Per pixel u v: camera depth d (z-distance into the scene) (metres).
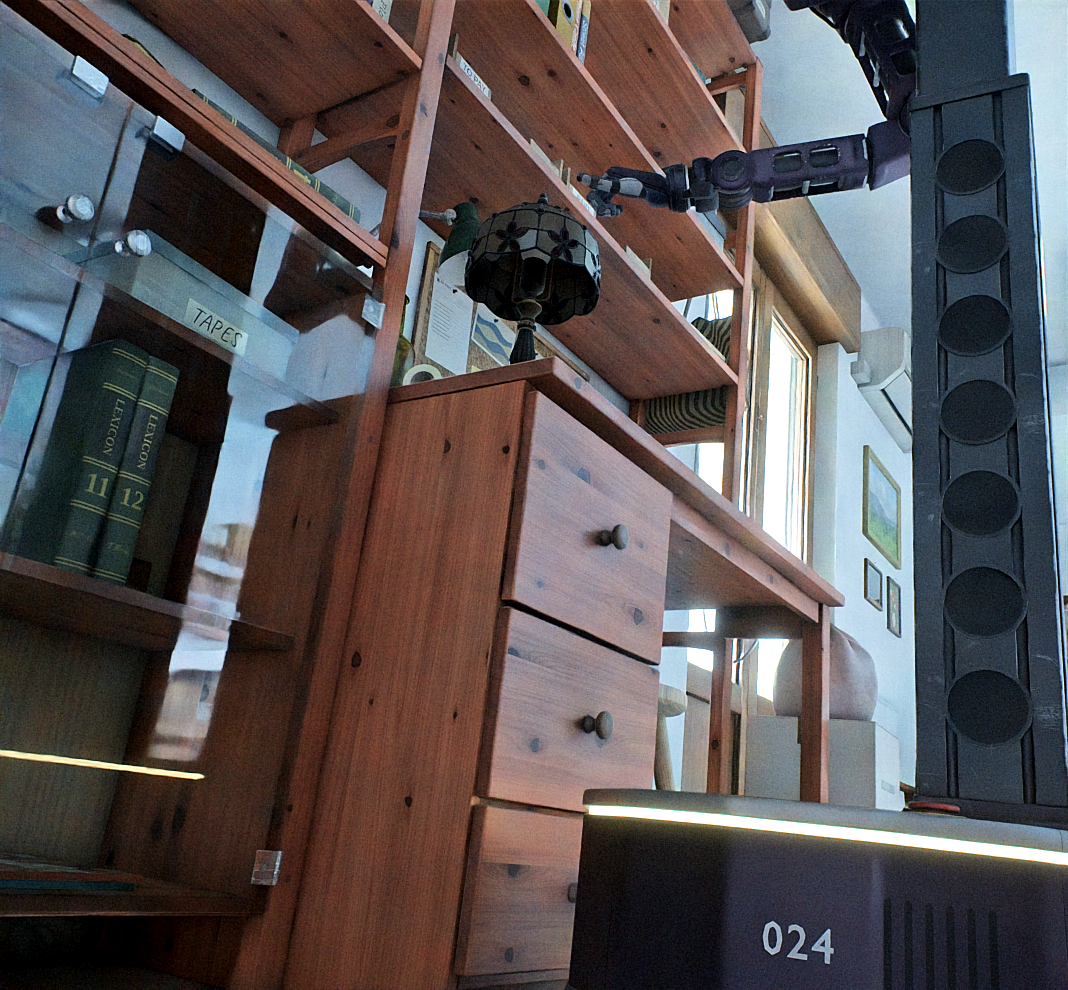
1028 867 0.643
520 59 1.831
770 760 2.105
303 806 1.126
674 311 2.107
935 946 0.633
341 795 1.128
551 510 1.175
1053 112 3.415
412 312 1.861
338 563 1.203
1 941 1.136
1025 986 0.622
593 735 1.210
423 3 1.491
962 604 0.799
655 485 1.417
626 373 2.387
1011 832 0.649
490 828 1.022
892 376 4.388
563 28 1.815
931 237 0.920
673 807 0.744
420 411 1.270
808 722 1.974
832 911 0.655
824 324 4.146
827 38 3.219
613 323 2.164
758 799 0.700
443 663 1.111
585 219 1.815
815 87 3.426
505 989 1.101
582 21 1.983
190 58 1.482
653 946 0.724
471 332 2.000
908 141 1.289
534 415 1.165
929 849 0.652
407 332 1.843
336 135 1.674
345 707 1.169
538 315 1.492
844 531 4.096
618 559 1.304
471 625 1.107
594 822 0.843
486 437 1.191
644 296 2.045
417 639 1.143
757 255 3.726
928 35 1.011
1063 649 0.814
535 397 1.173
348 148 1.501
